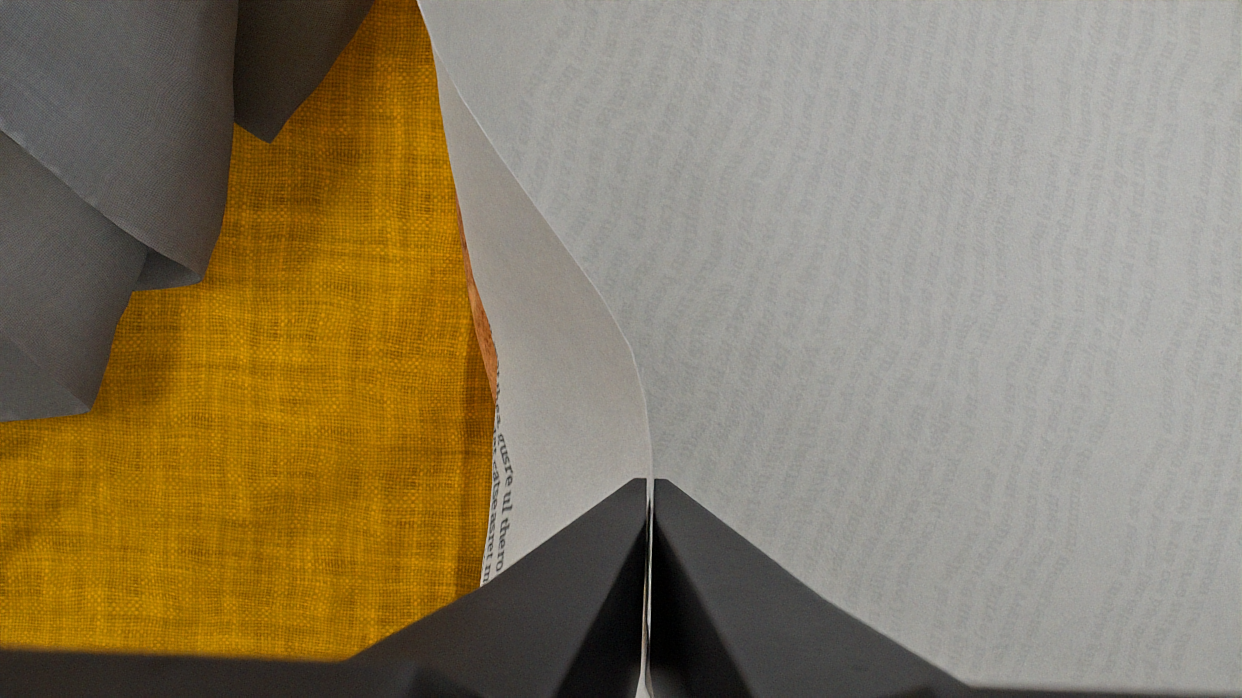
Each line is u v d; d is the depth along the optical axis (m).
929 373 0.144
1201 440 0.154
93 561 0.207
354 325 0.202
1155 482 0.153
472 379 0.203
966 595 0.148
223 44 0.176
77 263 0.187
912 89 0.152
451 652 0.058
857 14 0.151
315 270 0.200
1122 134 0.162
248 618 0.209
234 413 0.204
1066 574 0.150
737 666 0.058
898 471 0.143
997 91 0.159
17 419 0.202
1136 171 0.161
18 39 0.178
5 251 0.185
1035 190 0.156
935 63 0.156
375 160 0.198
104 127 0.177
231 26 0.177
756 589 0.071
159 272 0.199
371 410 0.204
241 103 0.193
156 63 0.171
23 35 0.178
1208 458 0.154
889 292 0.142
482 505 0.206
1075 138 0.161
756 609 0.067
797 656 0.059
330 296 0.201
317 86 0.192
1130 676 0.154
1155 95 0.165
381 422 0.204
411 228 0.199
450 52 0.113
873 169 0.145
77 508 0.206
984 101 0.158
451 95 0.096
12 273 0.185
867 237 0.142
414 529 0.207
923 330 0.144
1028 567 0.149
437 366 0.203
